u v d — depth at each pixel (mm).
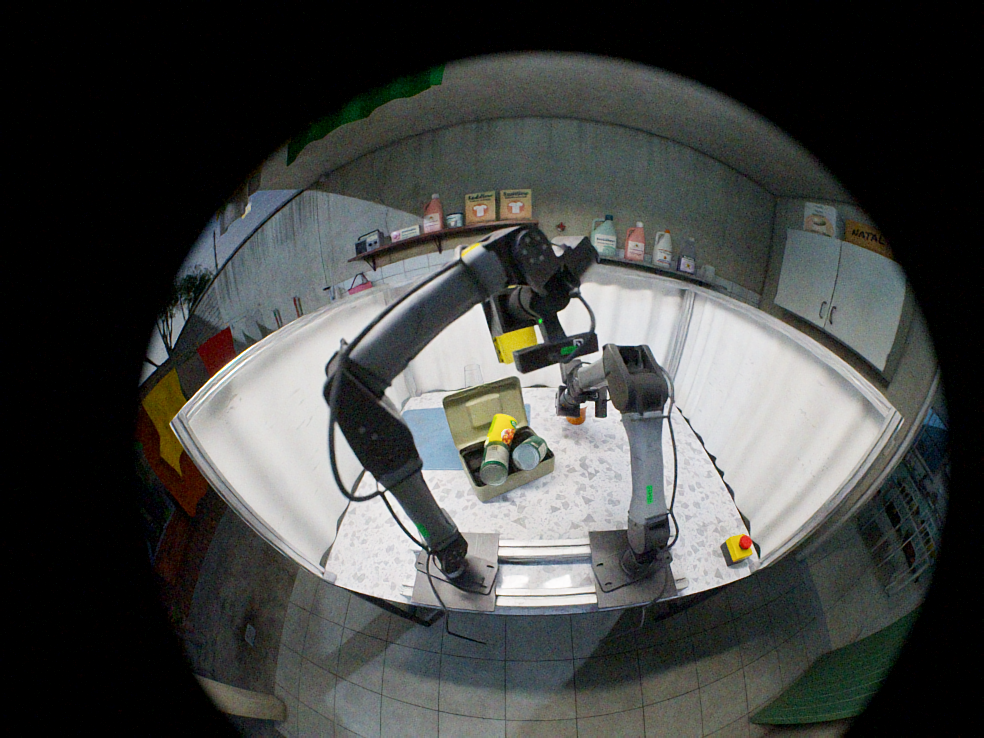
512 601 454
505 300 342
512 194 894
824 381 292
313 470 501
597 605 446
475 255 174
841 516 762
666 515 406
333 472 139
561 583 521
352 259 982
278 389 350
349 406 162
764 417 528
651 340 975
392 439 215
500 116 432
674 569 529
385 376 185
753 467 596
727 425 723
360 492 683
